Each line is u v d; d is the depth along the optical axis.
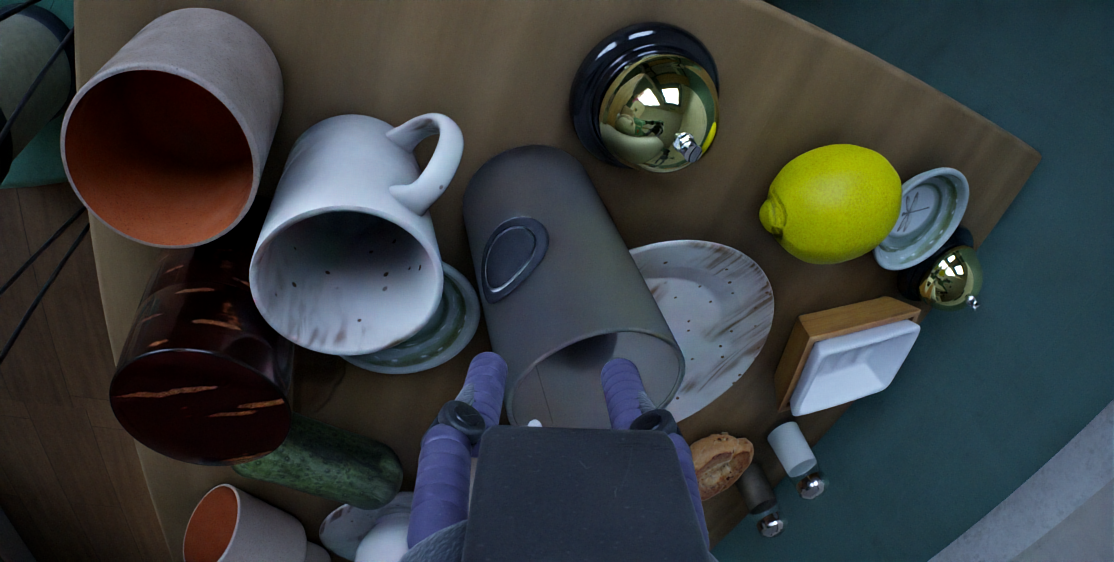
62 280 1.044
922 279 0.464
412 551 0.109
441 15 0.264
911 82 0.357
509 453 0.088
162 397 0.215
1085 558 0.382
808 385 0.471
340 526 0.501
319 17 0.249
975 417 0.509
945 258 0.448
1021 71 0.486
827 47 0.325
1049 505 0.419
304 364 0.383
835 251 0.340
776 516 0.592
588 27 0.287
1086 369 0.413
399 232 0.311
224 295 0.236
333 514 0.480
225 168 0.265
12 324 1.065
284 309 0.251
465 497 0.139
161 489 0.433
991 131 0.406
